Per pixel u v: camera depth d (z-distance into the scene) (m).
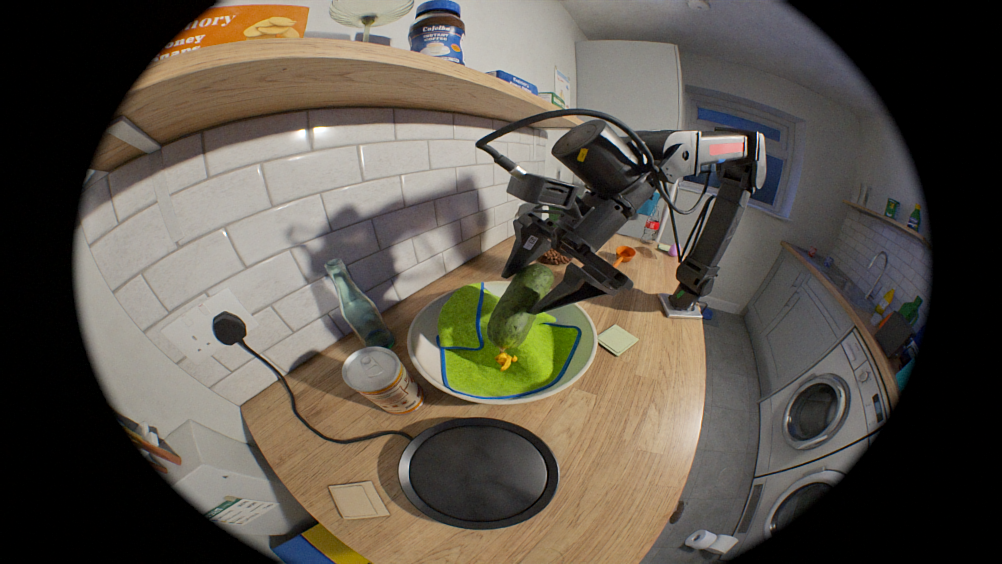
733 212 0.269
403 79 0.172
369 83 0.161
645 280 0.553
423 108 0.338
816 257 0.704
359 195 0.324
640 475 0.140
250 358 0.203
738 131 0.194
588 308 0.462
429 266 0.529
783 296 0.870
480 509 0.112
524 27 0.400
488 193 0.626
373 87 0.177
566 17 0.528
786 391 0.470
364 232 0.358
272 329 0.242
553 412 0.254
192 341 0.112
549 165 0.924
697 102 0.948
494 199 0.661
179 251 0.102
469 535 0.077
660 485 0.115
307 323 0.299
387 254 0.417
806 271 0.667
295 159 0.211
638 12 0.362
